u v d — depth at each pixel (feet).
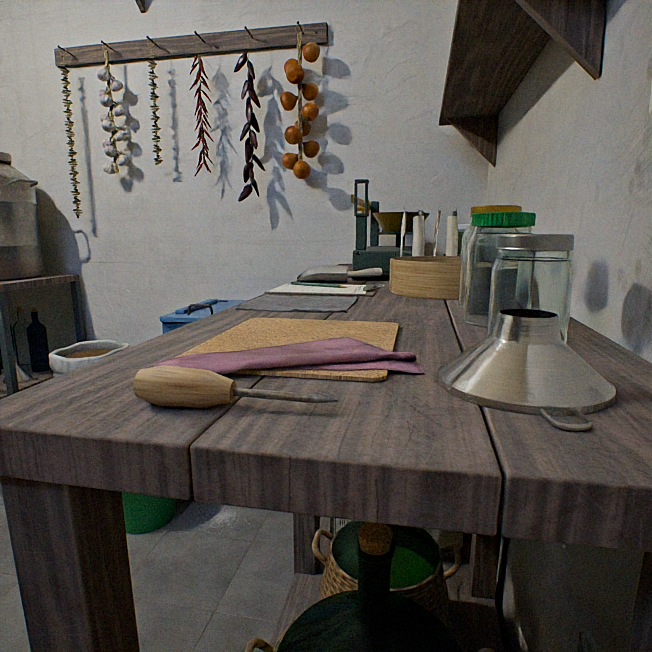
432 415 1.090
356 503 0.892
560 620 2.339
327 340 1.751
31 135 6.780
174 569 4.552
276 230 6.359
